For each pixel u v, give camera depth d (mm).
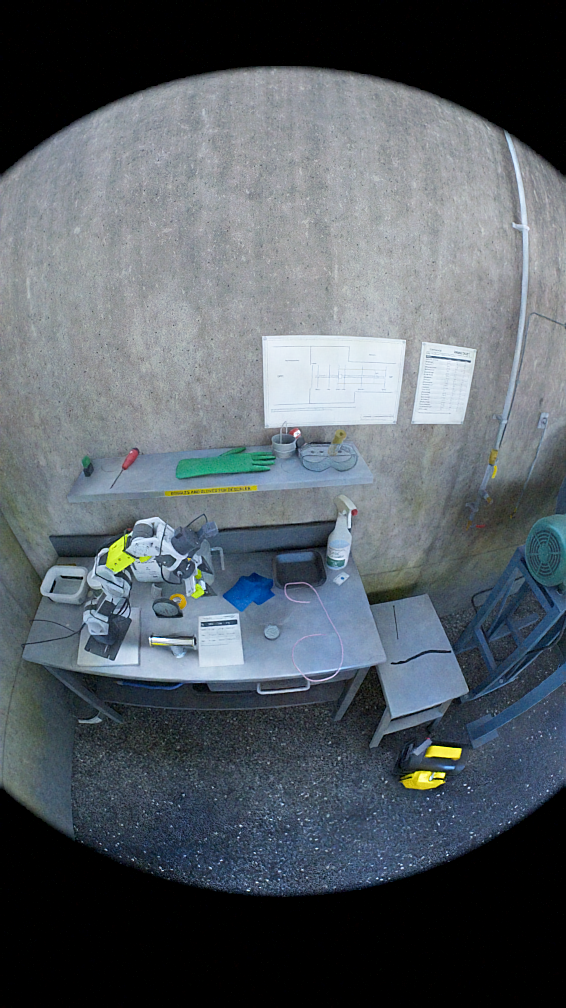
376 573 1543
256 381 971
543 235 669
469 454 1209
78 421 957
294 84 368
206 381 952
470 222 691
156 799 950
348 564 1262
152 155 510
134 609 1043
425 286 833
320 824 886
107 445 1022
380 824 840
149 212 631
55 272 666
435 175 596
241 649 956
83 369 865
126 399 945
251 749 1282
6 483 1035
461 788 916
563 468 1338
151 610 1065
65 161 423
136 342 852
